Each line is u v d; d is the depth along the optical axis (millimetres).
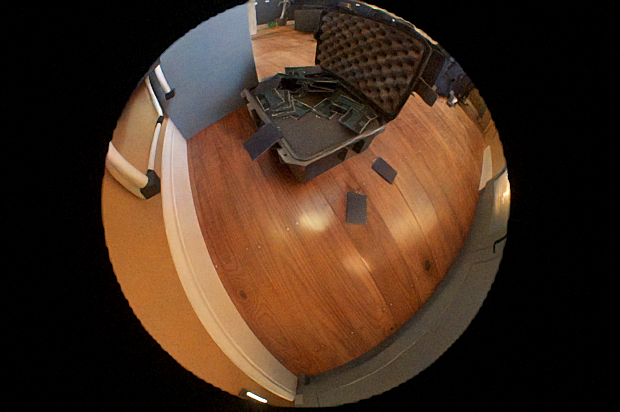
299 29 1200
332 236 409
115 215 81
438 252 388
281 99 374
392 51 197
